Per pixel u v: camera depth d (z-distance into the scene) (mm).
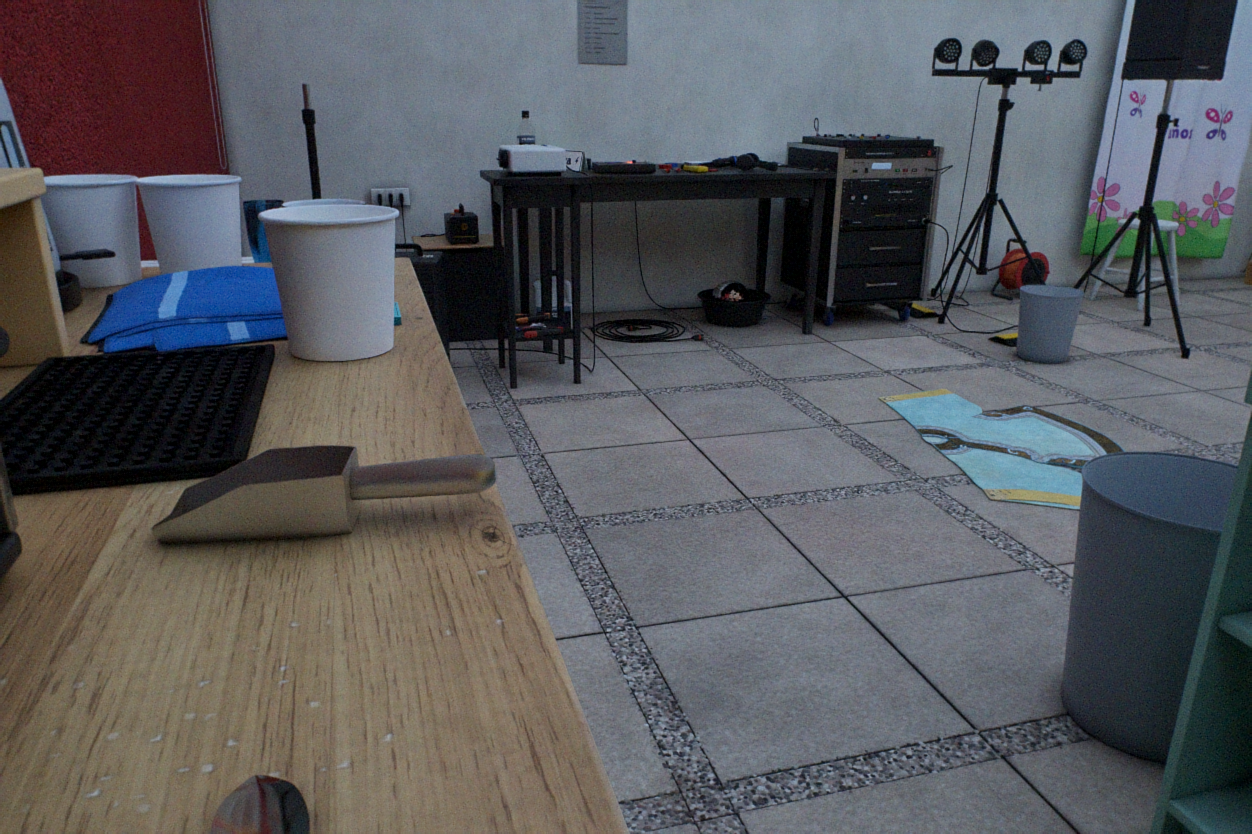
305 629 340
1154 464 1747
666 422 3271
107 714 293
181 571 380
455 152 4465
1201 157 5552
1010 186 5357
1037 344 4012
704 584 2190
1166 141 5429
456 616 349
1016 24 5046
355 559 391
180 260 919
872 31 4839
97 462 478
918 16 4881
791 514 2561
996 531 2471
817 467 2883
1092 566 1608
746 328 4602
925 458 2963
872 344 4321
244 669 316
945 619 2049
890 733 1682
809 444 3073
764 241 4892
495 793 261
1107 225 5485
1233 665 1316
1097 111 5355
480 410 3381
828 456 2972
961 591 2166
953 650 1934
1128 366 3997
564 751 277
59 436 502
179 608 353
